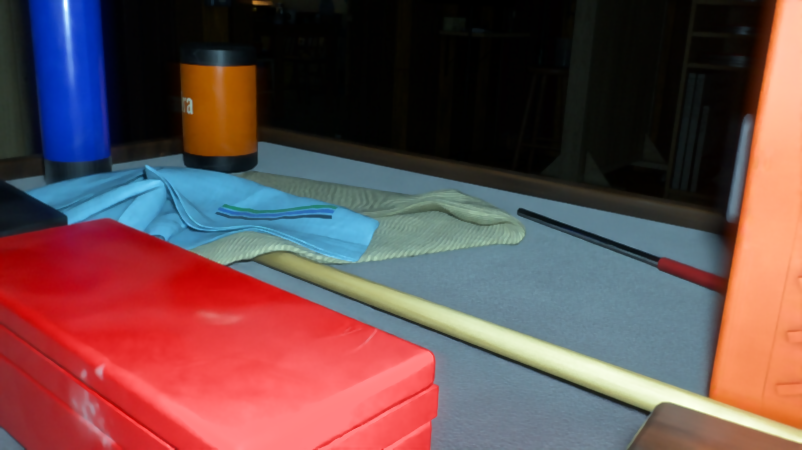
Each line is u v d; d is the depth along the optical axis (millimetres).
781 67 215
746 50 4043
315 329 202
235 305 215
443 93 4552
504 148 5142
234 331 198
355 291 337
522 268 407
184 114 588
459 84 4674
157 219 422
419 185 584
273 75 6353
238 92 580
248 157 602
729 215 268
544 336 323
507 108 4910
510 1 3801
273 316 209
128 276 234
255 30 6015
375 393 175
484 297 364
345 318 209
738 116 4135
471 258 419
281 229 421
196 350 187
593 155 3693
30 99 1565
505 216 438
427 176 616
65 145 501
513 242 443
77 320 201
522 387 279
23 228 330
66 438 202
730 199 267
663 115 4440
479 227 467
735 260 239
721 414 227
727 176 3744
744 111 4111
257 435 152
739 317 242
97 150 513
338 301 351
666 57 4361
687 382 288
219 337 195
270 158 659
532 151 4177
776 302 235
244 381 173
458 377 284
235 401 164
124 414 176
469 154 4925
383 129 4115
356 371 179
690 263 427
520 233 443
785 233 229
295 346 191
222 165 590
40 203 357
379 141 4119
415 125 4385
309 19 6204
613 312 352
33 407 214
